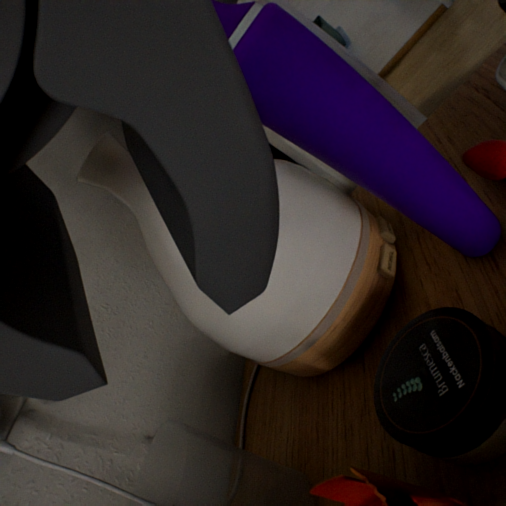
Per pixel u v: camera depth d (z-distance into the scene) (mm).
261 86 133
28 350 73
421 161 153
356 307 218
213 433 322
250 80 132
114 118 523
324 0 2536
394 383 151
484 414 115
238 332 221
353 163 153
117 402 291
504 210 189
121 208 425
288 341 220
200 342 376
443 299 198
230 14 128
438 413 126
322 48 134
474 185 218
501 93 233
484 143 192
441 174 158
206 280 87
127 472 261
